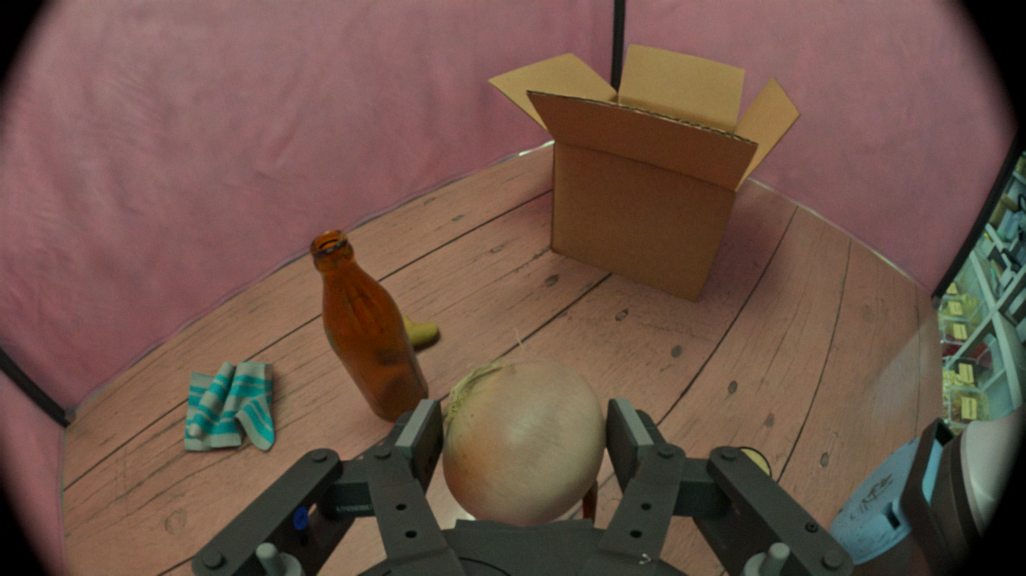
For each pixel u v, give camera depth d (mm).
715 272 465
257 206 447
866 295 409
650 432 113
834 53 381
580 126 332
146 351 390
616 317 419
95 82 187
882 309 384
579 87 488
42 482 160
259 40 323
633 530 59
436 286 470
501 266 492
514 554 62
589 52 707
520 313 431
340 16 376
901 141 348
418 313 438
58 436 239
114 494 223
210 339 413
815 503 226
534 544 64
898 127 342
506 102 654
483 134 653
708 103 485
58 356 256
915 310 370
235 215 424
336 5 363
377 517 64
